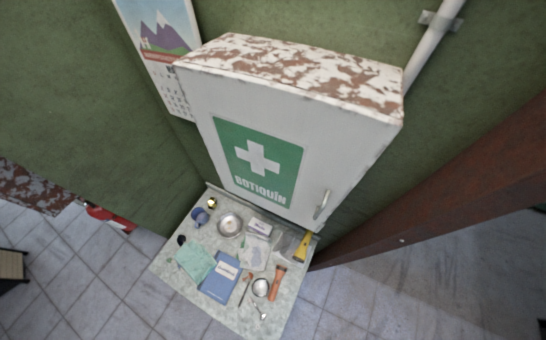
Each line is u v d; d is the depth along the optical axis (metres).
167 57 0.378
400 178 0.364
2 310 1.224
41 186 0.458
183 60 0.225
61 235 1.625
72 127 0.400
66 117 0.381
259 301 0.755
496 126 0.205
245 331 0.689
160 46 0.360
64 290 1.348
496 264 1.459
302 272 0.824
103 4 0.352
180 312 1.309
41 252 1.519
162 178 0.766
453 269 1.457
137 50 0.403
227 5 0.254
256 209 0.961
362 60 0.226
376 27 0.197
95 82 0.409
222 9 0.262
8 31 0.251
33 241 1.577
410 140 0.289
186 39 0.318
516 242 1.567
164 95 0.507
